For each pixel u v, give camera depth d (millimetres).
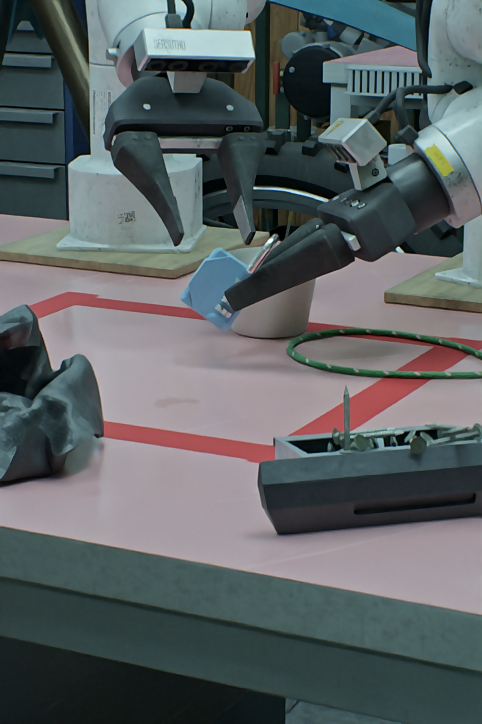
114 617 1035
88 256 1739
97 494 1098
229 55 1425
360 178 1370
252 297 1365
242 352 1430
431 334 1489
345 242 1340
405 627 941
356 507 1041
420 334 1466
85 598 1042
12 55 4477
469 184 1357
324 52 4294
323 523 1034
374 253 1327
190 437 1210
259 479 1024
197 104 1452
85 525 1045
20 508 1073
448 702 951
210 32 1426
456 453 1054
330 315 1553
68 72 2497
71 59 2491
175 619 1017
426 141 1365
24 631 1067
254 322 1469
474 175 1356
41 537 1034
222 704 1626
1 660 1716
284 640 988
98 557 1019
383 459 1042
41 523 1048
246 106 1467
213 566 987
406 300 1589
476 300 1561
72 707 1619
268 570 978
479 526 1045
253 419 1252
